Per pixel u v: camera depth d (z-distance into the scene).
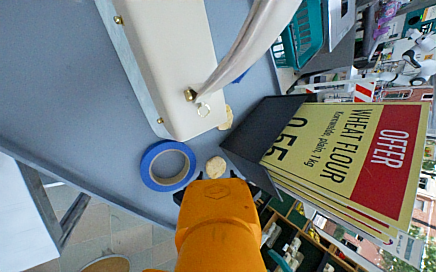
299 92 2.201
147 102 0.167
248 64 0.054
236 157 0.285
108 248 0.972
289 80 1.932
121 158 0.211
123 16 0.090
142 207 0.249
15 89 0.131
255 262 0.075
